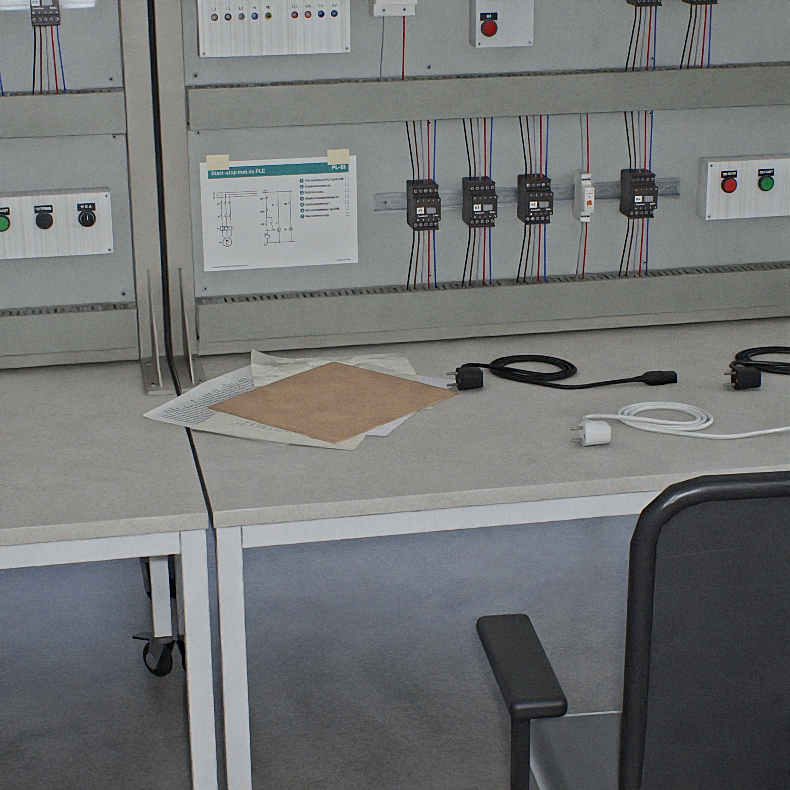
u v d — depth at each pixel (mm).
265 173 3029
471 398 2855
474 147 3088
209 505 2454
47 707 3441
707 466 2554
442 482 2504
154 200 2976
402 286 3135
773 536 1842
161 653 3515
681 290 3190
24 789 3155
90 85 2926
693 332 3198
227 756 2535
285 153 3026
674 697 1911
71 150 2953
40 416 2791
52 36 2846
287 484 2502
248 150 3012
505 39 2990
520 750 2155
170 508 2421
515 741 2163
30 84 2906
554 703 2039
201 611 2456
